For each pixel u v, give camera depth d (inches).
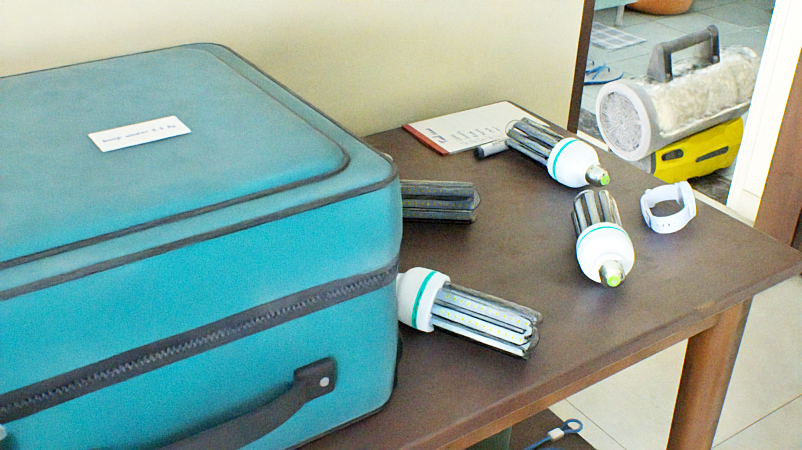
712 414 45.42
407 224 41.99
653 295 37.58
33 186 24.50
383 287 28.21
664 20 162.97
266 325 26.01
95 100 29.83
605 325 35.68
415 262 39.21
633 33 156.09
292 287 25.96
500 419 35.13
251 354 26.15
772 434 71.32
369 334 28.69
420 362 33.37
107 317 22.77
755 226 94.95
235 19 43.96
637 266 39.47
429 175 46.32
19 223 22.84
